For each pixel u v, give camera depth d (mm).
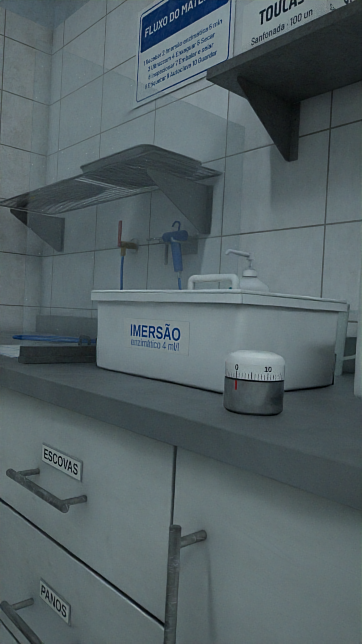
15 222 1953
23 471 707
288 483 389
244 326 621
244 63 964
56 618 673
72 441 656
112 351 817
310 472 374
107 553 589
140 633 538
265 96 1071
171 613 444
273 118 1091
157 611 519
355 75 989
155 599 522
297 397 640
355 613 357
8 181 1928
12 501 786
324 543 377
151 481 532
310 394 672
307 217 1097
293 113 1129
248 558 431
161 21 1494
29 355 867
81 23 1853
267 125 1079
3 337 1555
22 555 755
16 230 1957
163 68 1480
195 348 671
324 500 379
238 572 439
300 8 910
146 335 749
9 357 958
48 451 699
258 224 1199
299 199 1114
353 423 492
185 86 1410
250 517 431
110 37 1705
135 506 552
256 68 981
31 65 1969
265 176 1188
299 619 392
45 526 704
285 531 404
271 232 1169
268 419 490
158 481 524
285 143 1122
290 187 1133
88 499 623
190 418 476
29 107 1971
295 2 919
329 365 750
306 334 706
